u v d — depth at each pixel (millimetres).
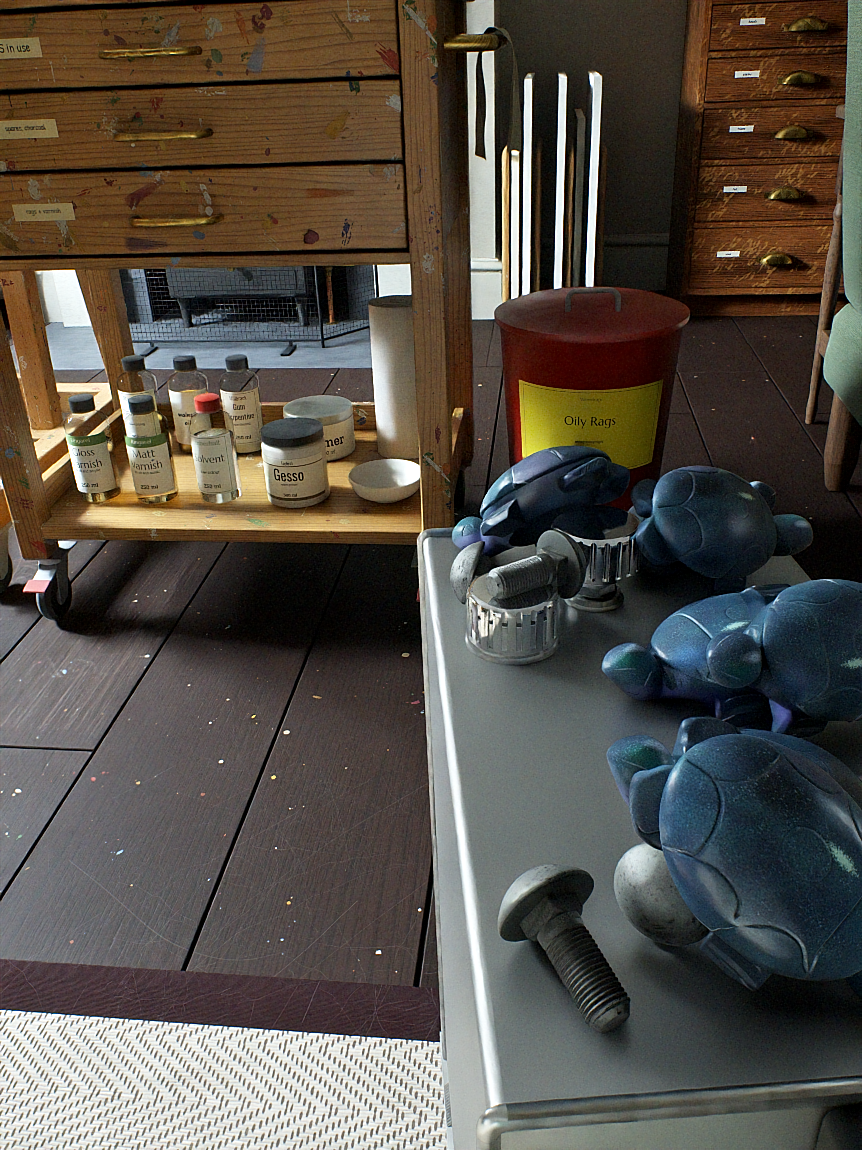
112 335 1612
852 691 347
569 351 1342
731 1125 251
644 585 477
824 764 303
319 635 1368
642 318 1351
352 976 864
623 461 1428
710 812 253
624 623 447
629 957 285
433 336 1170
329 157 1087
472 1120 339
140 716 1217
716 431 2009
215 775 1112
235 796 1079
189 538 1347
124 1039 811
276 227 1130
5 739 1185
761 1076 251
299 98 1062
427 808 1050
